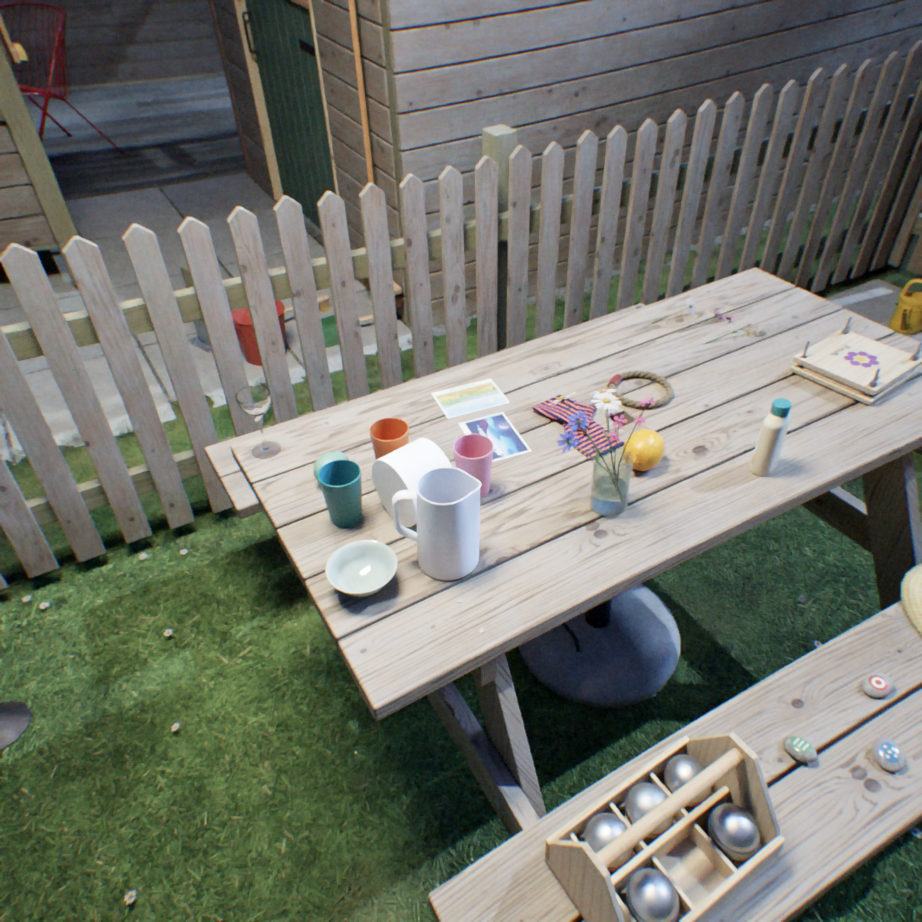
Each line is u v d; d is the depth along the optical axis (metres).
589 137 2.396
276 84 4.027
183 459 2.276
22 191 3.437
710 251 2.959
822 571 2.256
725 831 1.176
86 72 6.203
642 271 3.798
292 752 1.844
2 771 1.847
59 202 3.484
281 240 2.058
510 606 1.239
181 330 2.049
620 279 2.802
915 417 1.613
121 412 2.937
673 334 1.901
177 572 2.297
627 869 1.148
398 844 1.678
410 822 1.712
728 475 1.483
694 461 1.518
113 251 4.032
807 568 2.260
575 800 1.288
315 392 2.360
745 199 2.907
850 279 3.651
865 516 1.855
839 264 3.440
